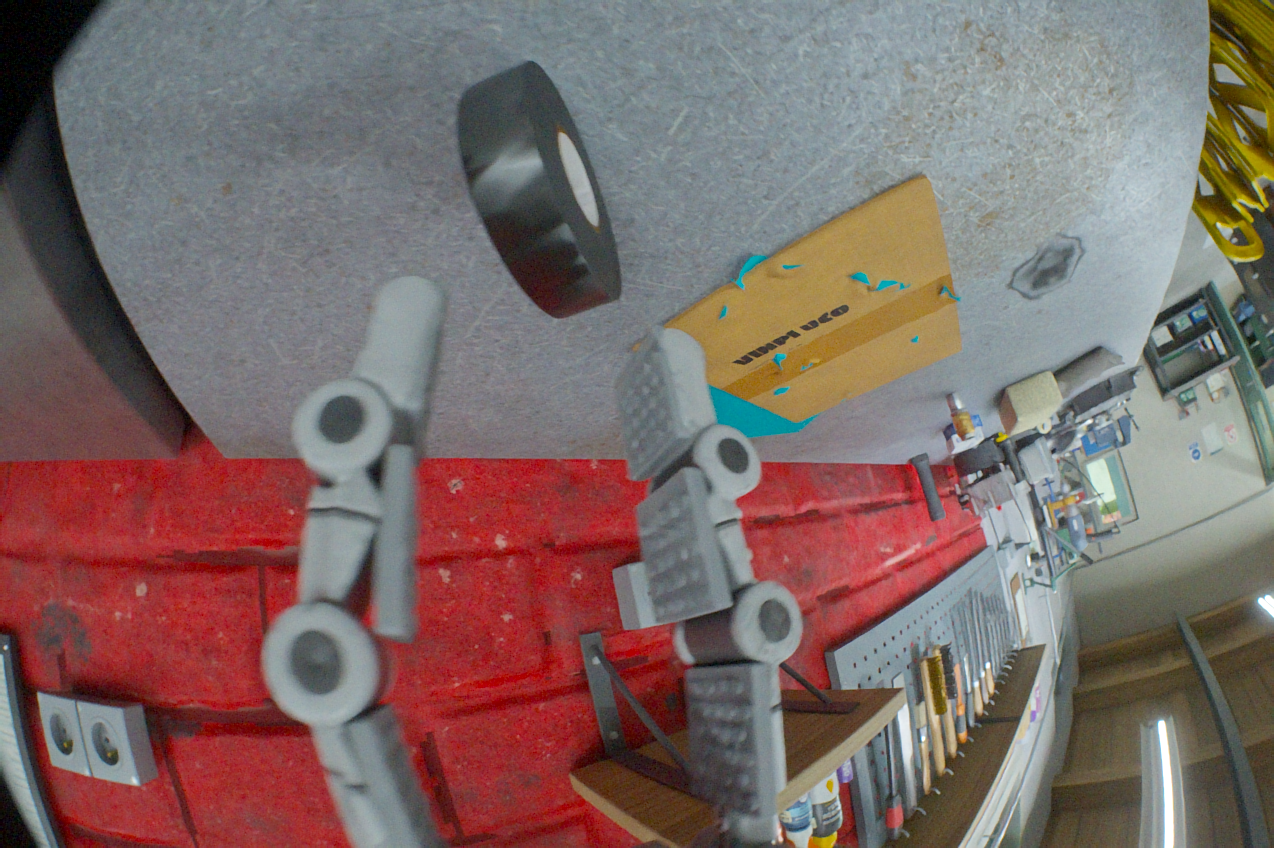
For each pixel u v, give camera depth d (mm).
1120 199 160
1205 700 1099
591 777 325
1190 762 733
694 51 101
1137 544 2770
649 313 252
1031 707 954
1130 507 2880
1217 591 1864
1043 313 329
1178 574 2313
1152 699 1597
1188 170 106
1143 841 510
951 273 256
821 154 154
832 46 100
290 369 185
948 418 660
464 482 403
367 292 164
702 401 85
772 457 645
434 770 291
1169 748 837
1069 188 162
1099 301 310
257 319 139
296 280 134
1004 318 332
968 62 97
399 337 55
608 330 259
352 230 127
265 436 232
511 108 69
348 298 161
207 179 62
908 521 981
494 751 323
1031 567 1689
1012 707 834
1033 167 151
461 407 299
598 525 484
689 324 267
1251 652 929
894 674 686
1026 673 986
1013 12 66
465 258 170
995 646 998
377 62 68
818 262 227
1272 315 726
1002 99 112
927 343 355
